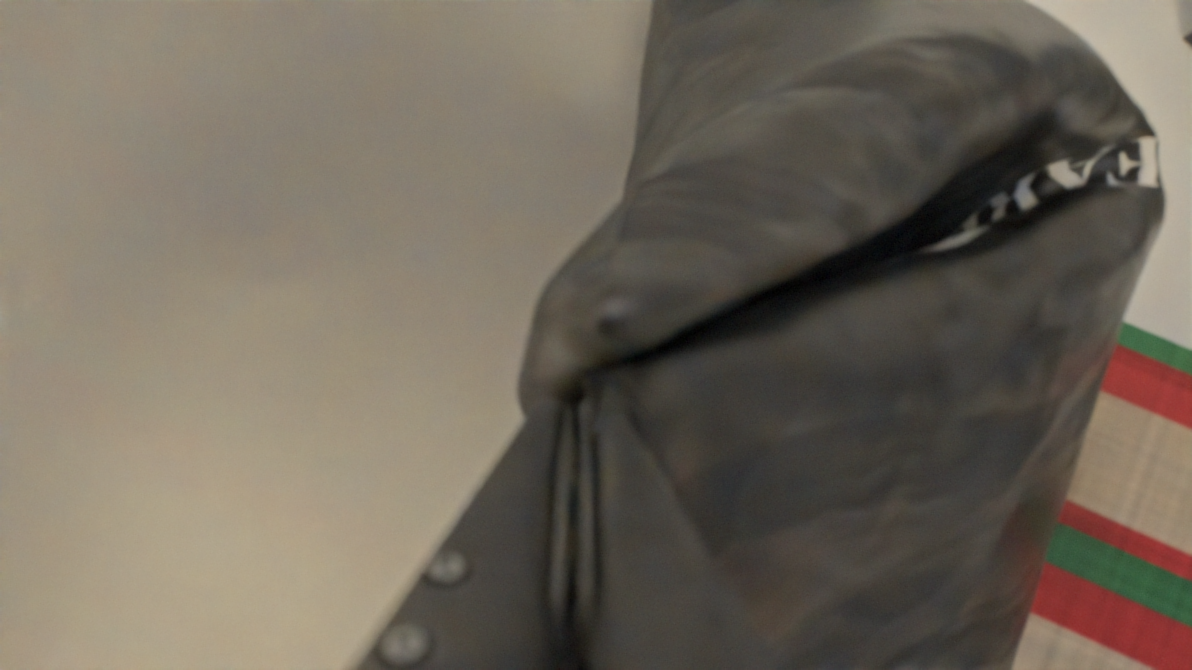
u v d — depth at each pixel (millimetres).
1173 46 224
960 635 153
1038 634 203
